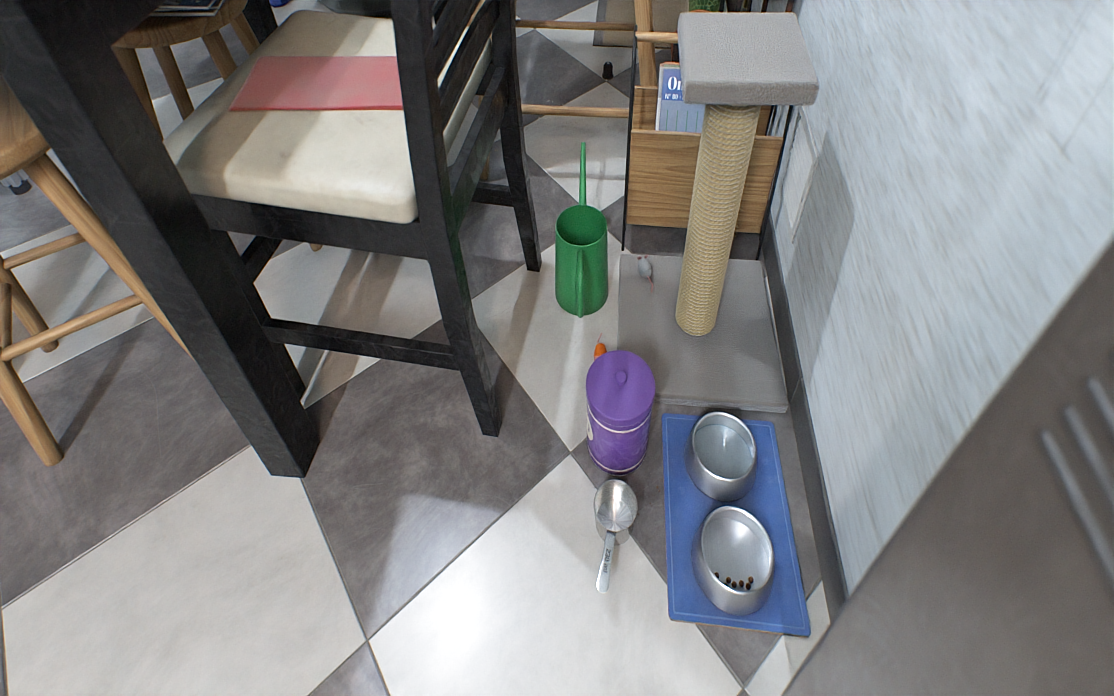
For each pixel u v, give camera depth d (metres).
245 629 0.907
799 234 1.151
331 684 0.859
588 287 1.240
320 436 1.108
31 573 0.968
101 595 0.944
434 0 0.688
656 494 1.027
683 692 0.845
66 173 1.607
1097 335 0.250
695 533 0.977
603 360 1.008
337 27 1.056
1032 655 0.278
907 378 0.711
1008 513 0.296
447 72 0.792
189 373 1.202
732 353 1.186
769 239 1.351
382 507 1.019
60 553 0.986
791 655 0.874
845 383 0.891
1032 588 0.279
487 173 1.580
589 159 1.649
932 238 0.673
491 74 1.091
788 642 0.885
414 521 1.003
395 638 0.893
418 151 0.719
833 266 0.963
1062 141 0.493
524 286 1.344
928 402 0.664
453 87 0.802
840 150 0.964
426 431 1.110
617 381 0.962
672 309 1.261
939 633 0.350
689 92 0.818
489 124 0.992
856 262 0.874
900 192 0.754
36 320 1.188
